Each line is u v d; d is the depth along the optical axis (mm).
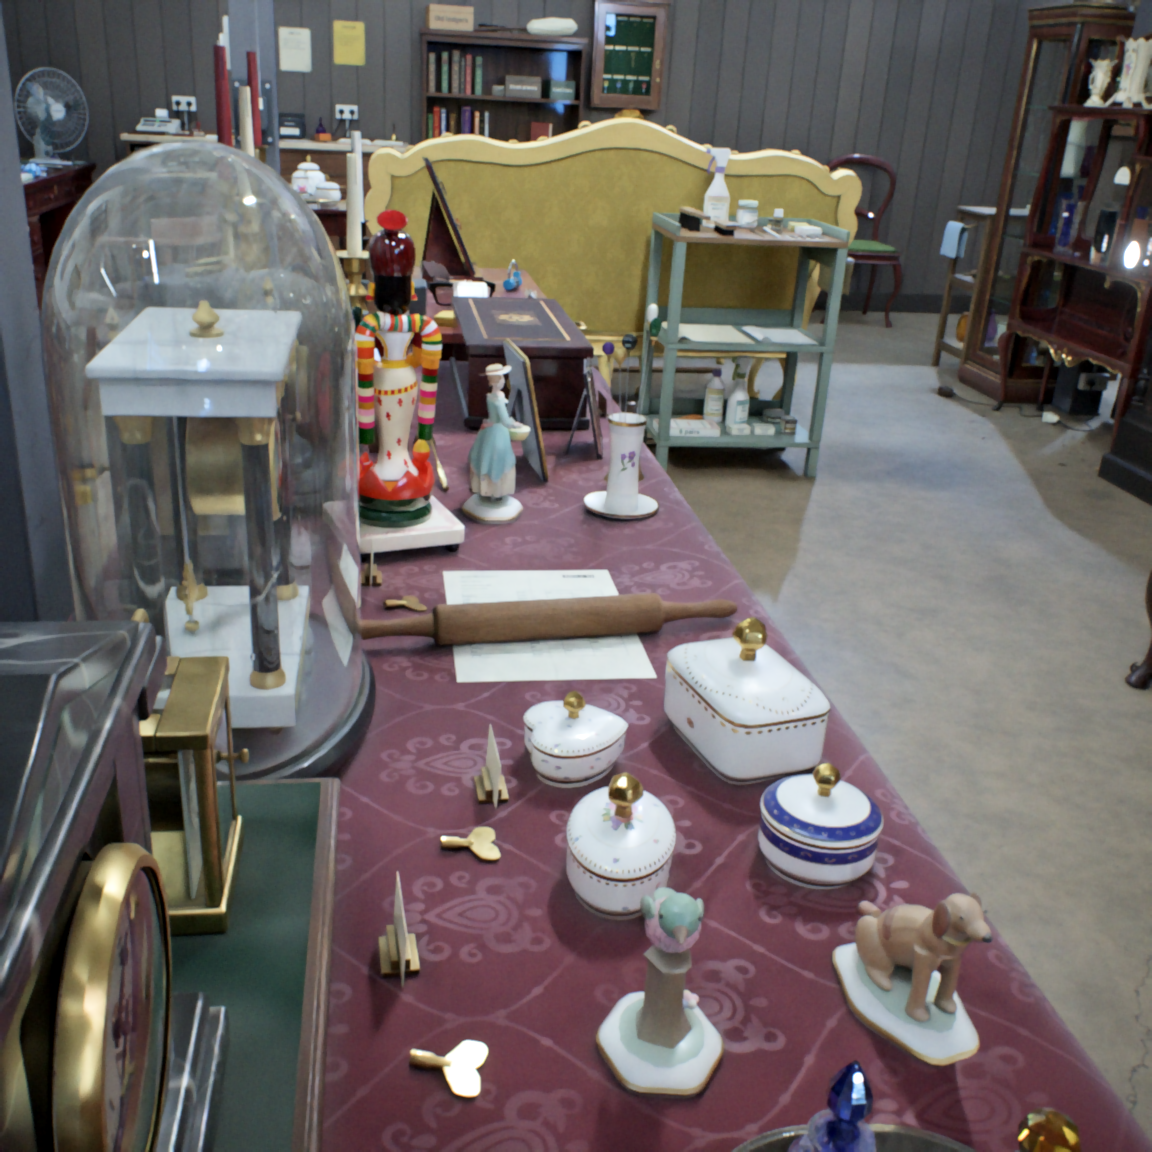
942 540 3688
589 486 1549
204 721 586
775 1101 615
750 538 3612
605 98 6856
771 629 1152
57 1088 305
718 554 1332
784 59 7008
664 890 658
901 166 7359
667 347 3967
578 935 728
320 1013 579
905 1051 650
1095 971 1863
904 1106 616
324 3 6537
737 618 1164
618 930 734
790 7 6899
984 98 7270
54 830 305
